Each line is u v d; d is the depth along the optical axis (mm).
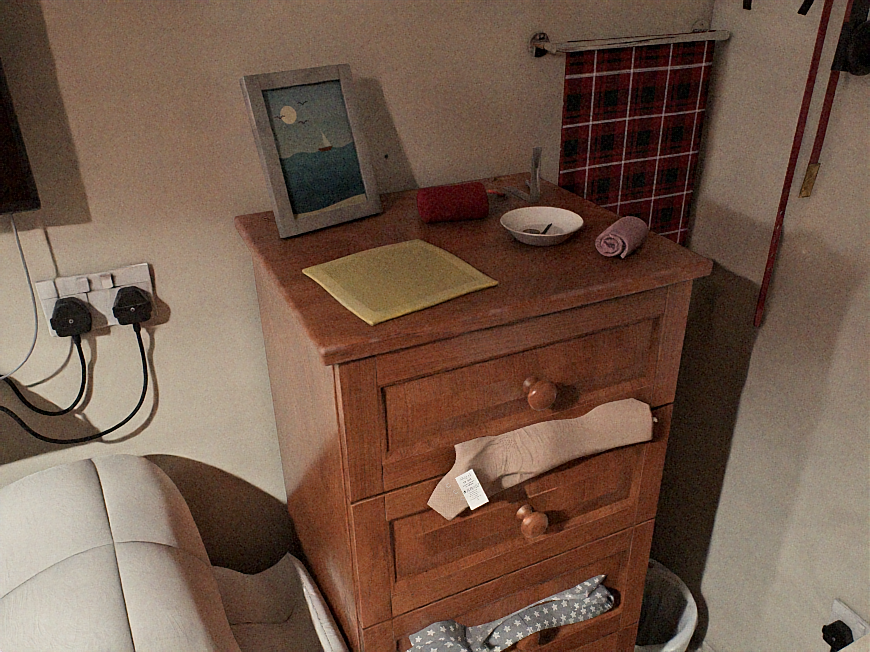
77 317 1017
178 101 987
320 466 935
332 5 1020
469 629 1006
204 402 1191
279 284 848
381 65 1085
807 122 1171
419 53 1102
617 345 902
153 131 990
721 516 1557
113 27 920
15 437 1083
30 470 1114
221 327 1149
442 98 1148
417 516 884
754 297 1347
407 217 1044
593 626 1137
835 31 1095
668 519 1731
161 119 988
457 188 1011
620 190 1298
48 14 886
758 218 1301
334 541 955
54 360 1061
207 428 1213
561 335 851
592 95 1191
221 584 1136
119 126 969
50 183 963
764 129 1249
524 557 993
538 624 1025
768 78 1221
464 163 1212
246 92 924
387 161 1152
